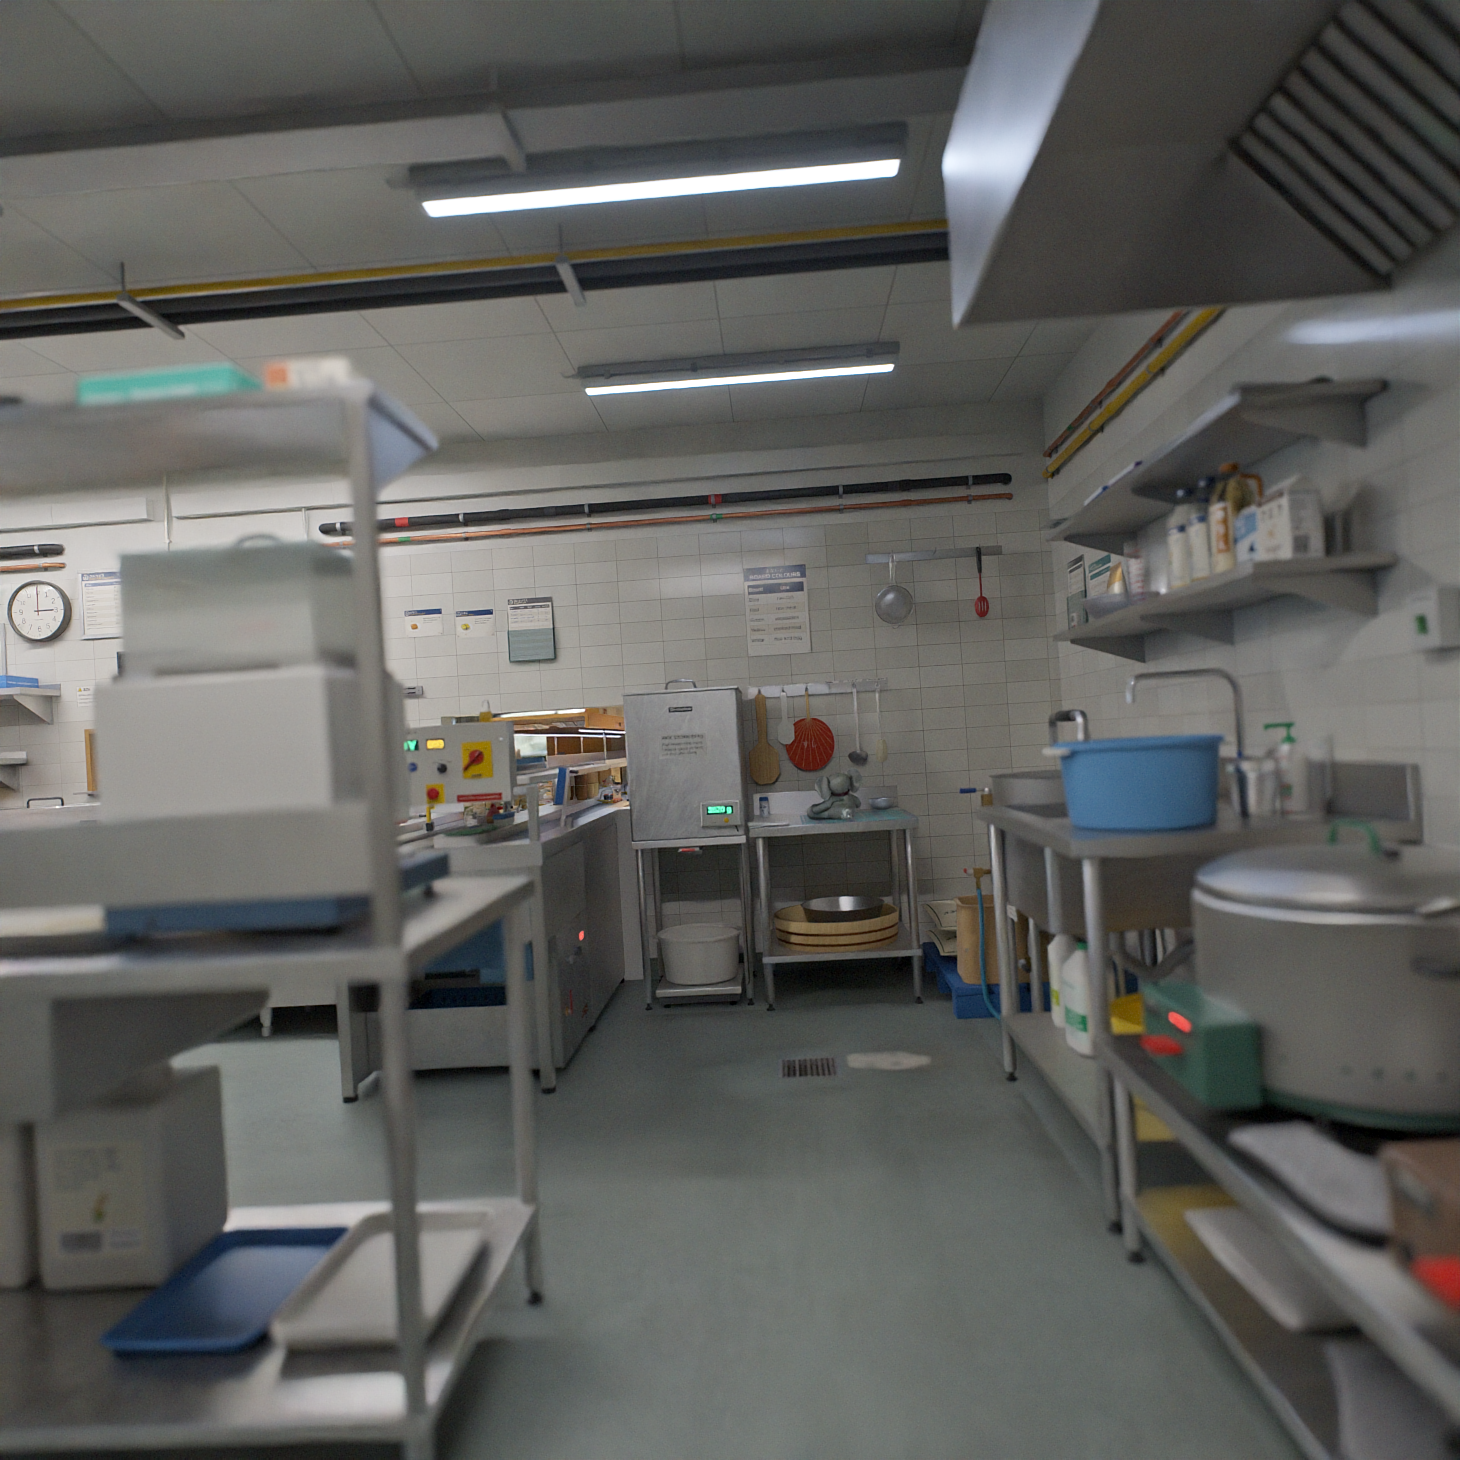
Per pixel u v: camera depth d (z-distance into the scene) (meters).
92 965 1.355
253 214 2.679
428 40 2.072
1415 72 1.654
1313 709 2.445
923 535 4.622
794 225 2.912
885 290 3.378
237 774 1.460
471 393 4.097
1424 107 1.691
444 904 1.721
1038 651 4.592
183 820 1.340
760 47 2.154
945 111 2.266
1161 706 3.406
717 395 4.300
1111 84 1.857
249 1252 1.845
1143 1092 1.750
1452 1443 1.247
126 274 2.956
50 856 1.349
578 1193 2.454
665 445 4.685
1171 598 2.521
